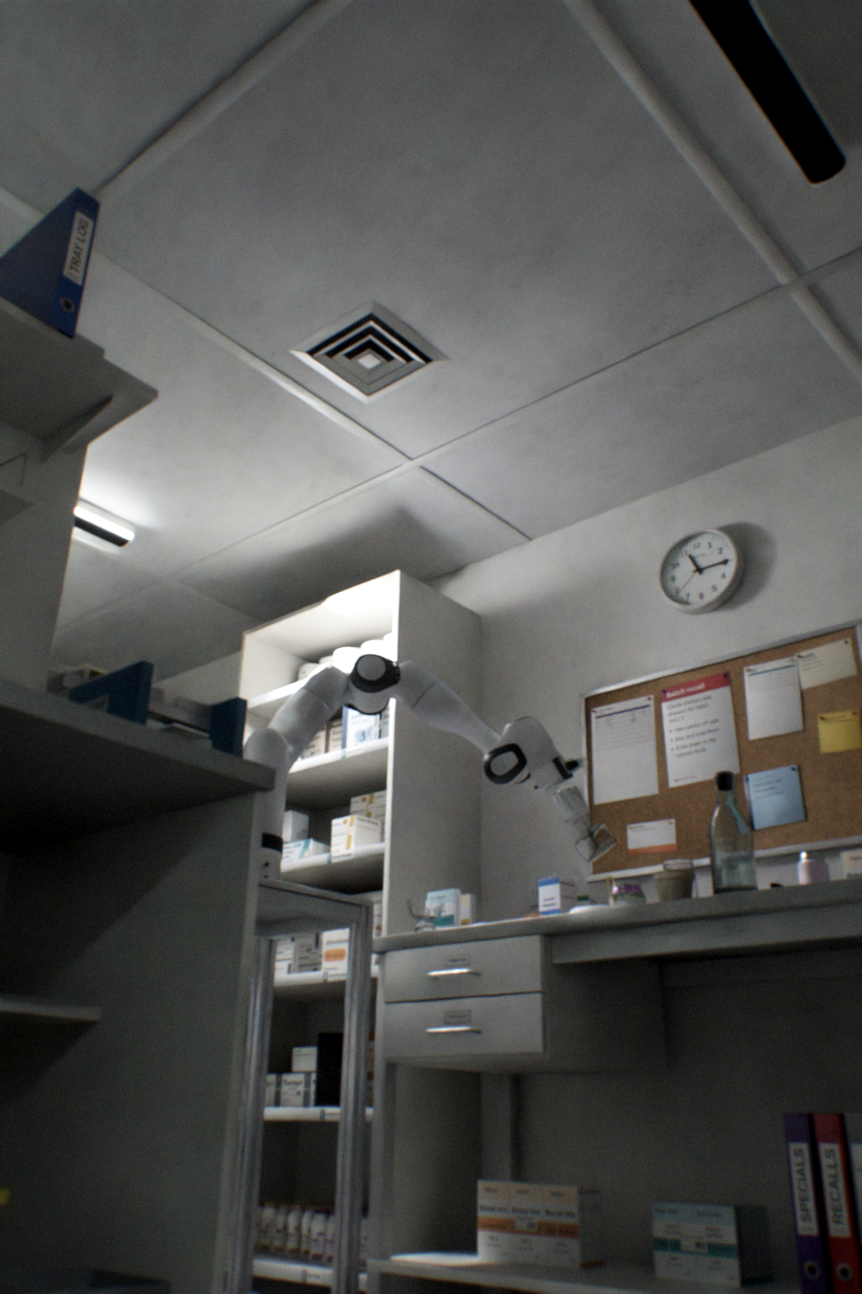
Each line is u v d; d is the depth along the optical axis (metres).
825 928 2.062
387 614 3.694
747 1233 2.225
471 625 3.667
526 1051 2.360
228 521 3.618
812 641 2.873
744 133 2.182
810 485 3.045
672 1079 2.743
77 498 2.187
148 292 2.631
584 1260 2.400
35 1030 1.642
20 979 1.715
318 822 3.908
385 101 2.134
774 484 3.124
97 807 1.583
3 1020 1.576
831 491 2.995
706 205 2.352
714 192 2.314
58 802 1.563
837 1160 2.007
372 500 3.478
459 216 2.396
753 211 2.364
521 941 2.463
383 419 3.082
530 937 2.450
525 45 2.017
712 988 2.752
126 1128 1.429
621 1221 2.709
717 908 2.177
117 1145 1.430
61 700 1.266
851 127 2.163
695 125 2.168
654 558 3.320
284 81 2.098
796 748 2.804
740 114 2.142
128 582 4.039
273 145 2.235
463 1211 2.919
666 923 2.286
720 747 2.947
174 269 2.564
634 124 2.169
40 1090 1.583
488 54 2.036
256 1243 3.155
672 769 3.022
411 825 3.166
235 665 4.582
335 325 2.724
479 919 3.293
